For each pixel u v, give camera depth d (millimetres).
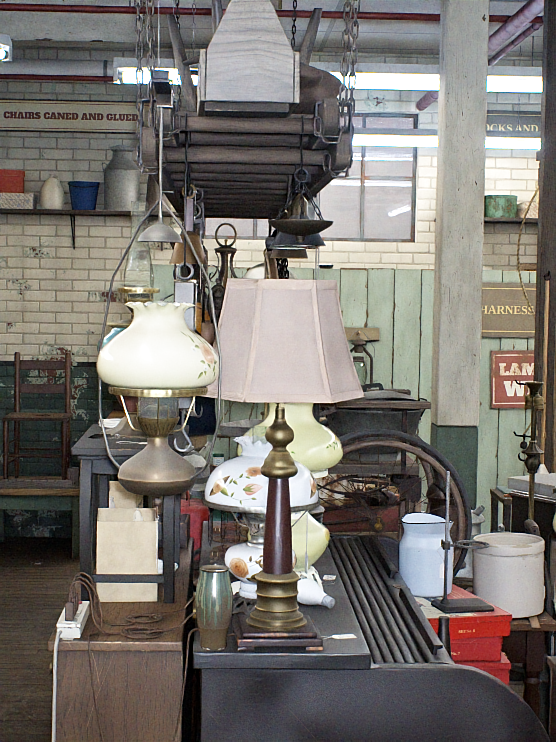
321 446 3270
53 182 9423
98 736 3090
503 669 3673
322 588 3354
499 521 7838
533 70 6498
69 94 9585
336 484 5172
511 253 9773
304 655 2848
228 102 2801
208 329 4011
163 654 3083
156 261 9680
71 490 9037
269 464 2900
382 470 4510
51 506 9069
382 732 2881
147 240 2554
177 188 4131
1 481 9044
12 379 9695
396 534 5236
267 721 2870
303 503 3029
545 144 5806
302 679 2867
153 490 2553
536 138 9250
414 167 9805
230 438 7751
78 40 7704
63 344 9695
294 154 3026
